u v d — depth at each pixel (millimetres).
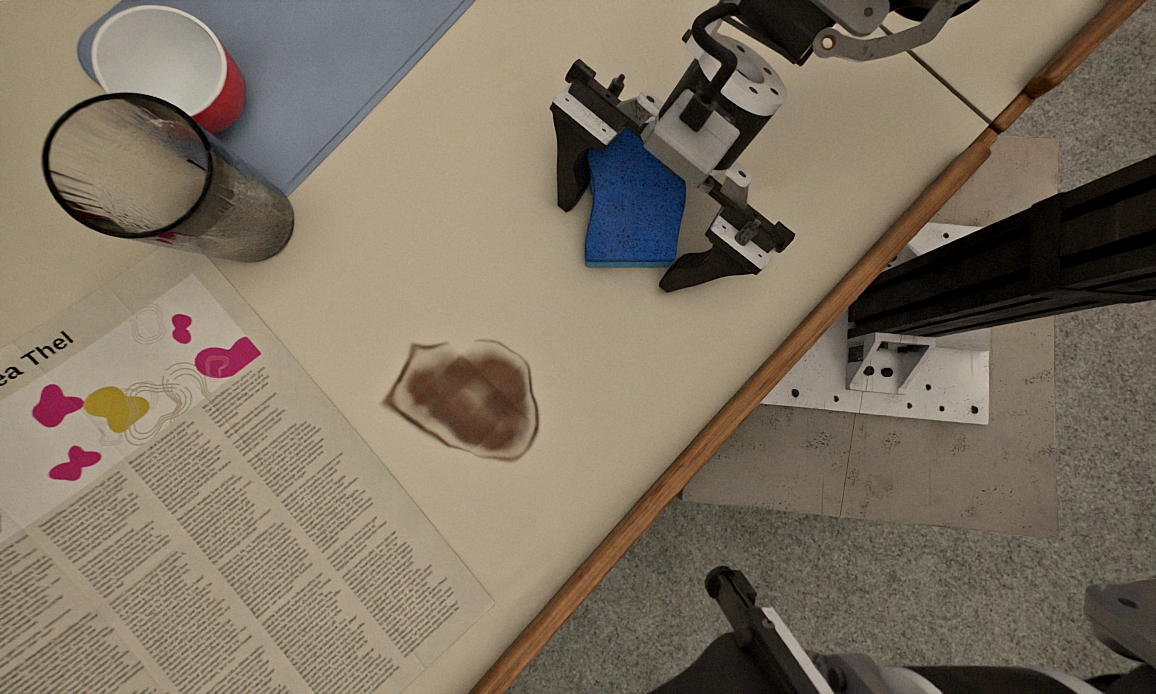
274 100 502
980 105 527
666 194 480
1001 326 784
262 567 464
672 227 477
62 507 464
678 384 491
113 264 484
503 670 439
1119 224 403
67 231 486
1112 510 1241
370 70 508
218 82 494
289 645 459
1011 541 1227
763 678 200
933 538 1221
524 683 1162
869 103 523
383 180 500
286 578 464
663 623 1183
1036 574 1222
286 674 457
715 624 1187
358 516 470
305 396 478
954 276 560
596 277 498
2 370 473
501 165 505
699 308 499
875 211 514
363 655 460
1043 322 787
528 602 469
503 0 520
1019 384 777
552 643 1171
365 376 482
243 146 497
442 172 502
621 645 1176
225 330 481
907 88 526
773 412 761
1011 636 1208
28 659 454
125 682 454
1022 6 538
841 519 1218
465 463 478
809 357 760
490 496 476
